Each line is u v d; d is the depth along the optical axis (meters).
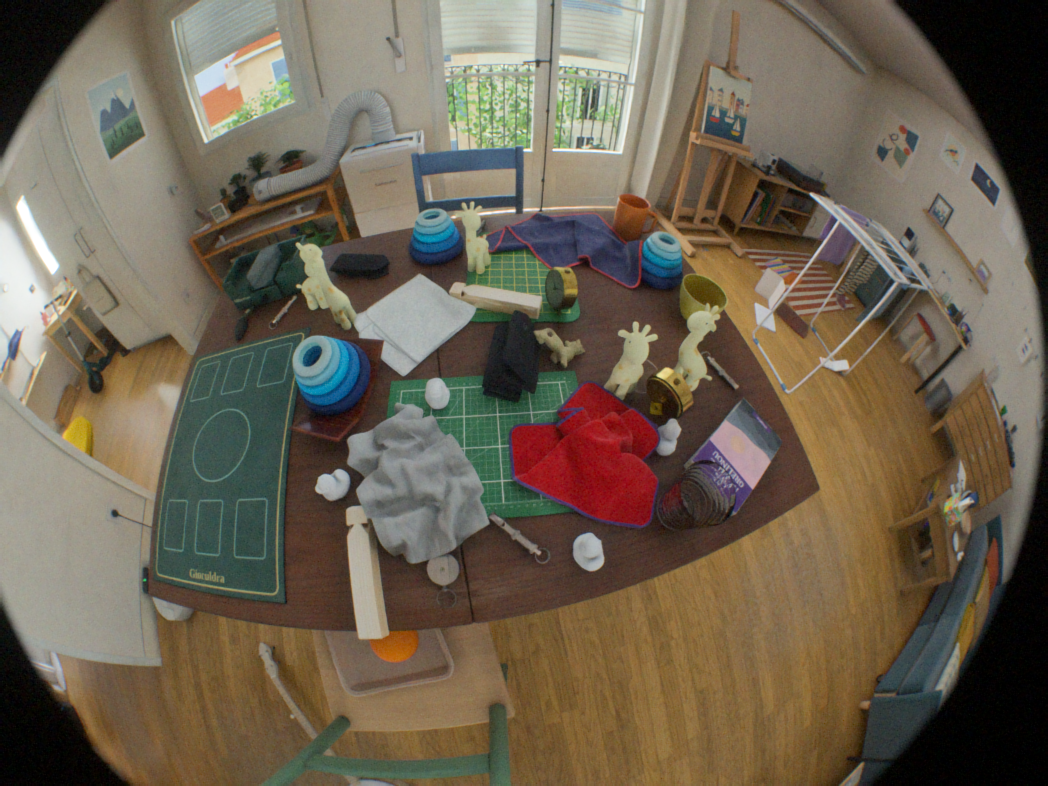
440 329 0.571
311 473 0.430
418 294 0.624
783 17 0.684
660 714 0.656
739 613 0.825
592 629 0.867
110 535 0.618
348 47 1.050
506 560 0.373
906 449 1.056
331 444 0.457
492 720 0.385
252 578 0.333
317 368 0.409
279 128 1.314
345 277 0.673
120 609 0.495
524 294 0.576
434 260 0.667
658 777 0.484
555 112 1.598
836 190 1.990
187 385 0.515
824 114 1.316
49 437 0.380
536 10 1.023
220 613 0.294
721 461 0.409
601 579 0.355
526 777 0.553
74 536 0.400
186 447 0.437
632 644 0.824
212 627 0.753
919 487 0.886
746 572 0.909
